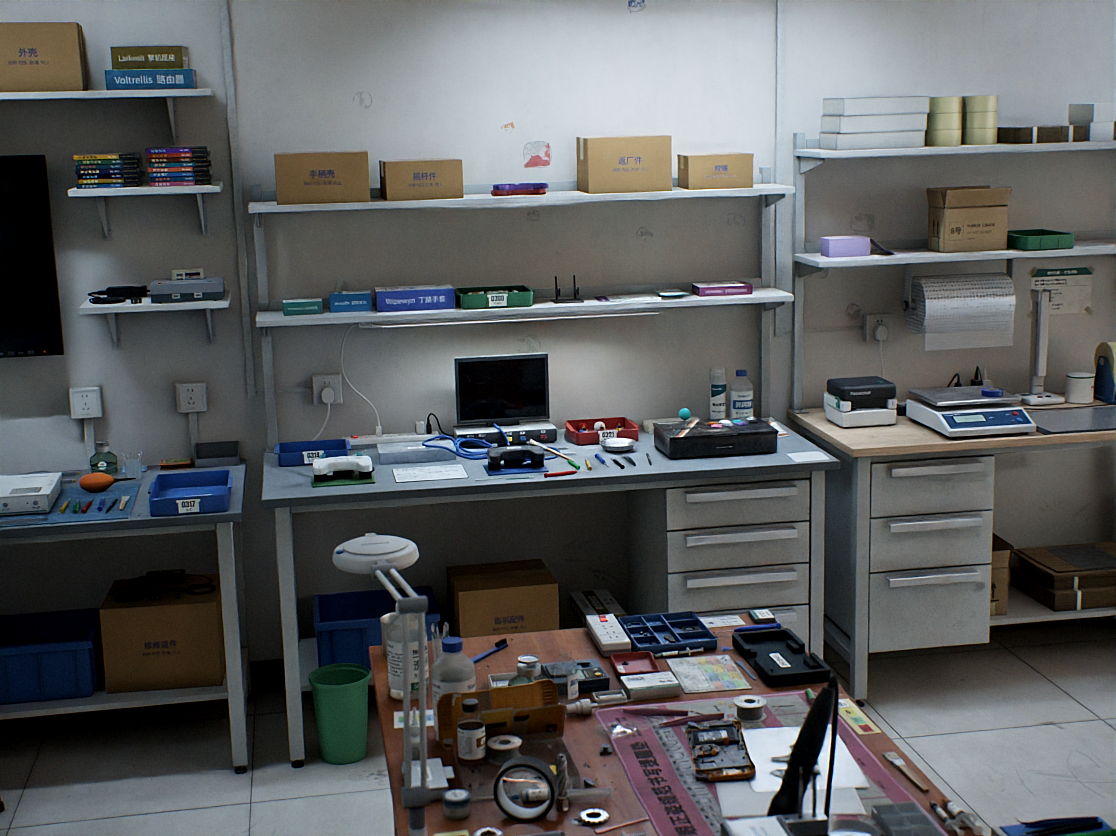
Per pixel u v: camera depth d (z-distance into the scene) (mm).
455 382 4605
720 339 4857
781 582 4401
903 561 4507
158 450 4619
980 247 4712
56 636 4558
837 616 4789
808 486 4356
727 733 2525
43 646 4271
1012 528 5166
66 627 4558
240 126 4476
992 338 4759
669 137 4462
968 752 4252
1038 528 5183
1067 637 5116
